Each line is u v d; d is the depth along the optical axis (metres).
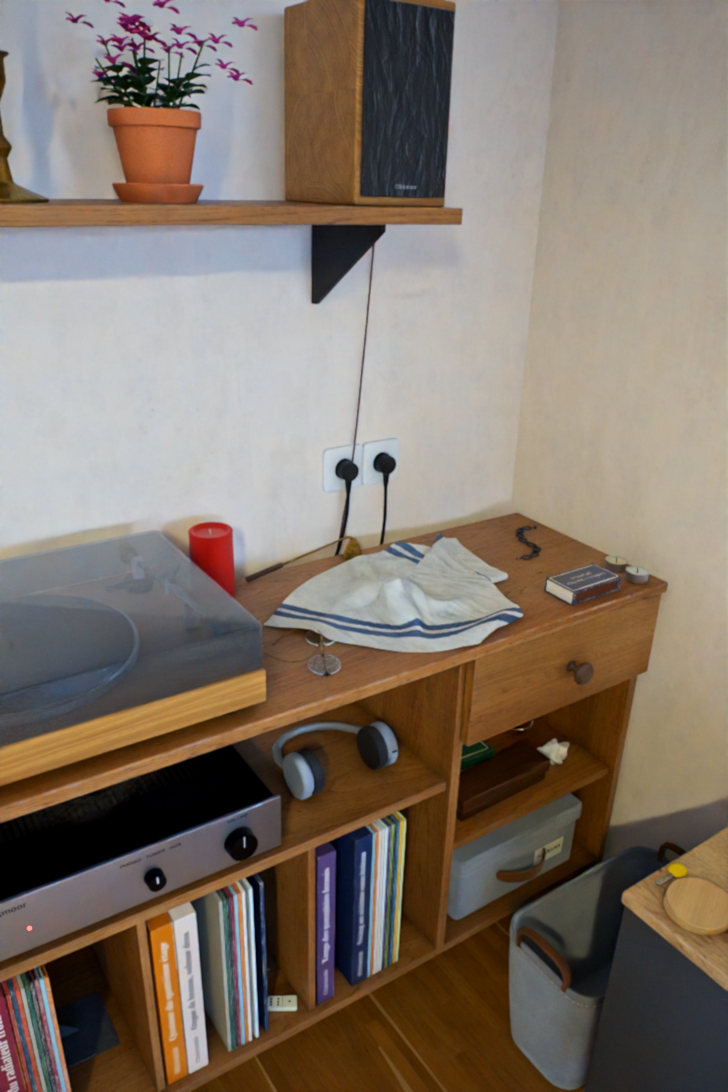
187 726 1.017
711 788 1.481
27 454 1.185
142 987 1.141
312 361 1.391
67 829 1.077
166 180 0.990
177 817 1.106
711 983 1.003
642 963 1.097
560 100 1.455
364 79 1.027
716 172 1.243
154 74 1.104
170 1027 1.189
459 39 1.334
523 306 1.606
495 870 1.542
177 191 0.988
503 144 1.452
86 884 1.017
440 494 1.654
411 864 1.487
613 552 1.566
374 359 1.458
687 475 1.396
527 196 1.520
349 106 1.050
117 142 0.984
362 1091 1.391
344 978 1.414
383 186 1.089
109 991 1.373
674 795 1.556
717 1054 1.016
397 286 1.433
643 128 1.330
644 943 1.087
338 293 1.374
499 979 1.602
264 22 1.158
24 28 1.003
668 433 1.411
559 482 1.646
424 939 1.494
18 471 1.187
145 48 0.945
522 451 1.715
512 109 1.437
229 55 1.148
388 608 1.276
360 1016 1.521
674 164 1.298
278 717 1.046
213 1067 1.259
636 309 1.414
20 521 1.213
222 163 1.196
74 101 1.062
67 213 0.886
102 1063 1.257
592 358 1.515
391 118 1.062
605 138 1.394
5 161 0.907
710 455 1.352
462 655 1.198
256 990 1.268
